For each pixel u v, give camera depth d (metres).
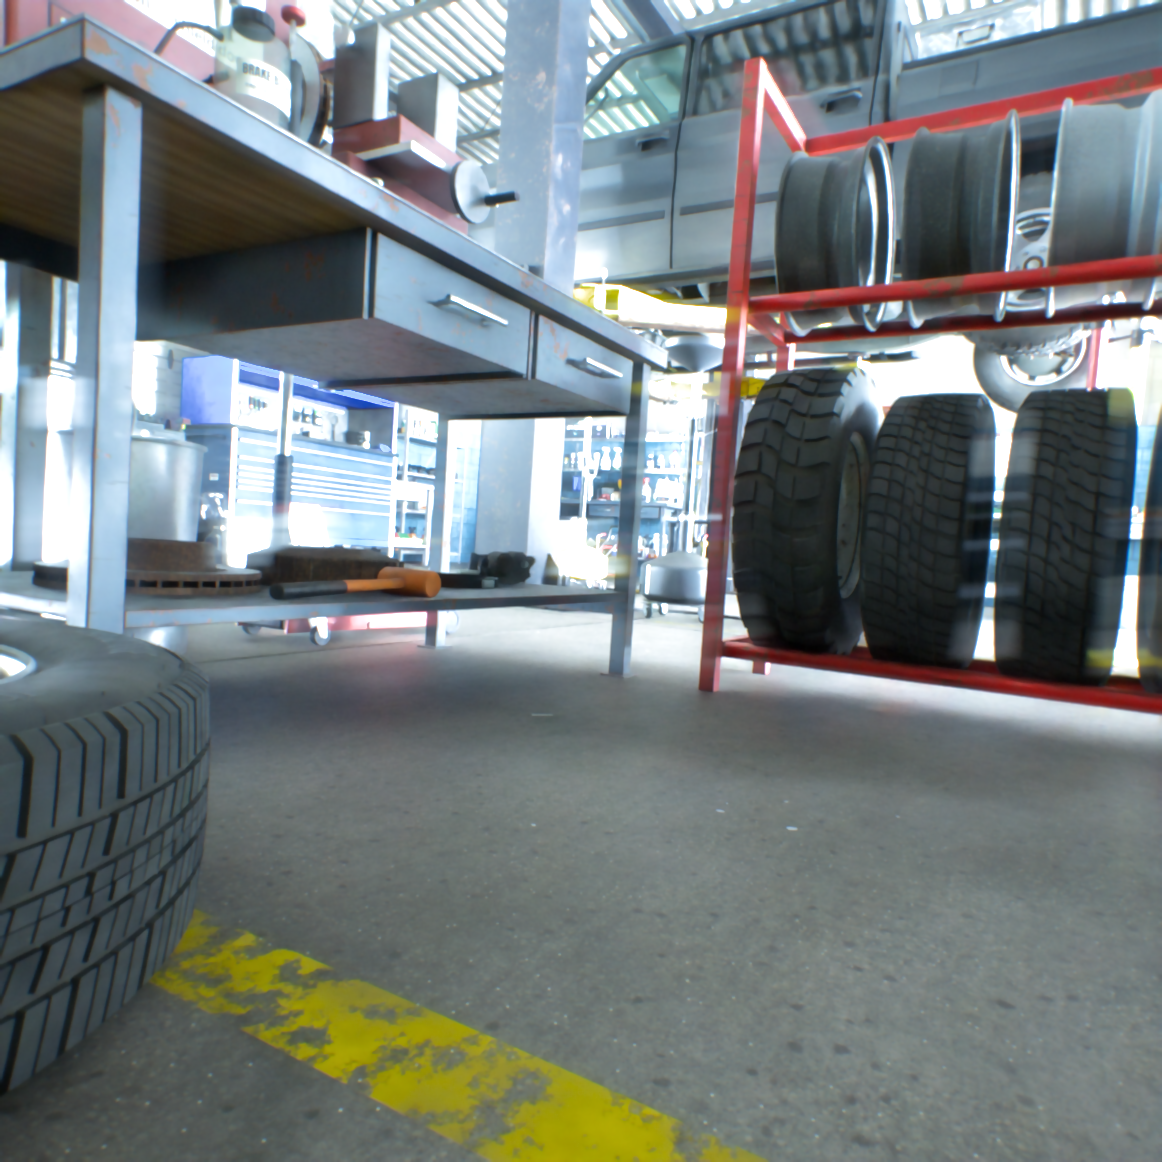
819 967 0.693
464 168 1.420
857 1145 0.488
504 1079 0.524
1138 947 0.778
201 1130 0.466
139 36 1.200
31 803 0.453
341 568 1.568
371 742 1.328
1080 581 1.558
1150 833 1.131
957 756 1.508
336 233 1.347
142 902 0.546
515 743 1.382
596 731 1.511
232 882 0.783
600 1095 0.514
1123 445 1.560
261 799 1.022
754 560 1.859
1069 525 1.556
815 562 1.792
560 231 4.411
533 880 0.829
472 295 1.534
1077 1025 0.636
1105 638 1.583
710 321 4.689
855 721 1.773
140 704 0.557
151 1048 0.535
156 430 5.950
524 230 4.371
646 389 2.154
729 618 4.388
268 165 1.124
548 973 0.654
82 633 0.776
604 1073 0.536
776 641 1.986
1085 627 1.593
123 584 0.996
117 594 0.991
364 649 2.363
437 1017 0.585
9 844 0.447
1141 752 1.660
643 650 2.765
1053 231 1.690
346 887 0.786
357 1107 0.491
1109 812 1.217
